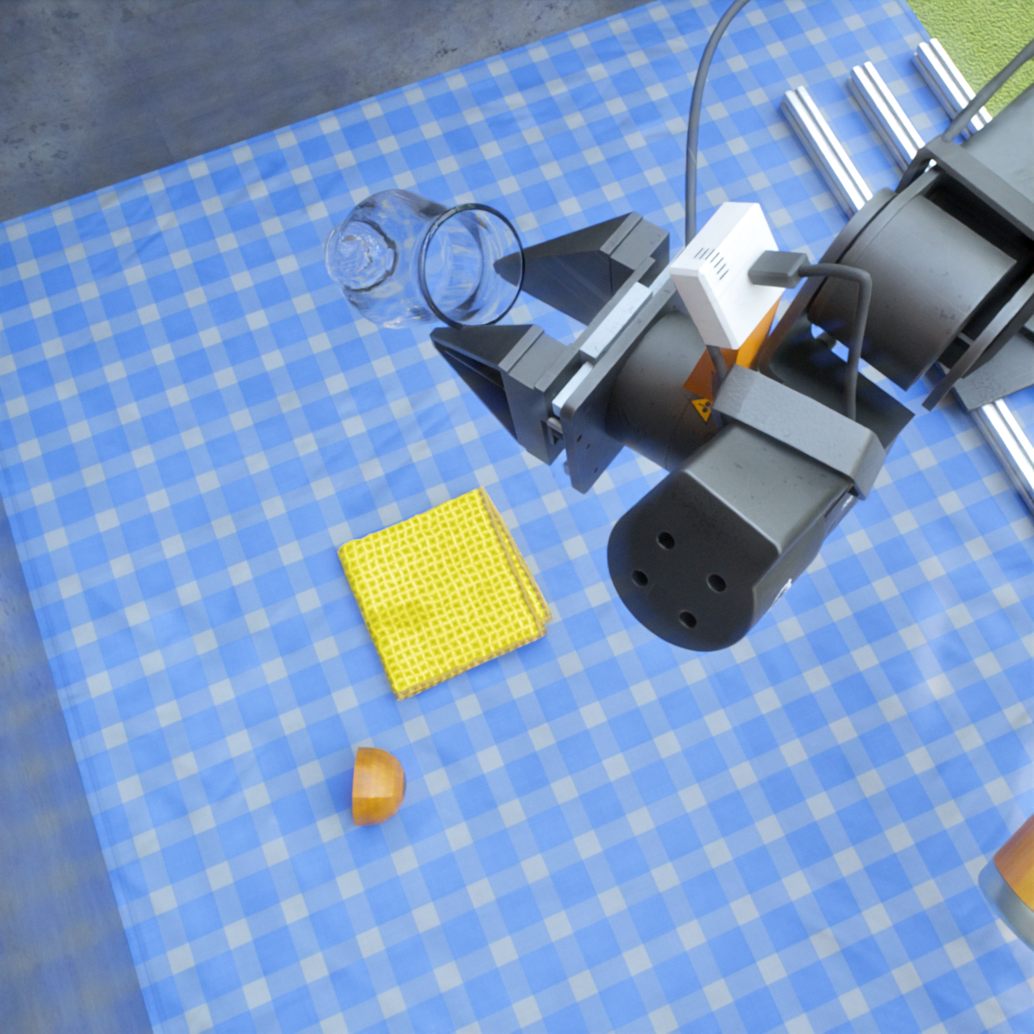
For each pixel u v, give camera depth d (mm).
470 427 883
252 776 790
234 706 807
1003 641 824
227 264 935
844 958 749
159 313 919
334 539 851
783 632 826
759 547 347
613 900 761
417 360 904
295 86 945
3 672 723
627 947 751
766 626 828
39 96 847
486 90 998
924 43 991
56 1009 606
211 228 947
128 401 891
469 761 793
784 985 743
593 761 793
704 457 358
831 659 819
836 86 999
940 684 813
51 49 813
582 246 473
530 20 989
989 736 800
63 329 913
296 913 758
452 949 750
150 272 932
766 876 767
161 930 754
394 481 867
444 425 884
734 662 818
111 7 802
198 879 766
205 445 878
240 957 748
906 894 763
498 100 994
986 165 390
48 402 891
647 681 813
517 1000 739
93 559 845
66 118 876
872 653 821
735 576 359
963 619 830
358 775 737
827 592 837
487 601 822
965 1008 738
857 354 358
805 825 778
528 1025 734
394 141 978
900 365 368
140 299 923
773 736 800
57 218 950
